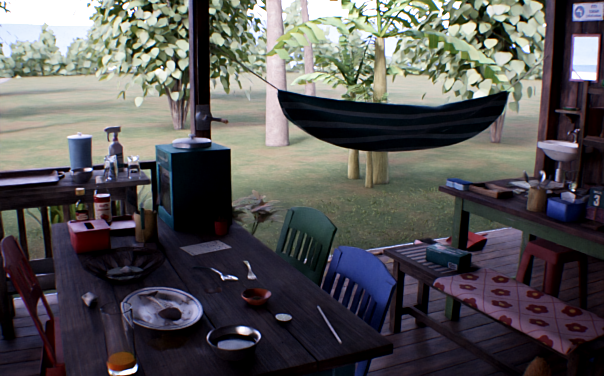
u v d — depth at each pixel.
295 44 5.337
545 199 2.426
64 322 1.333
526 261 2.945
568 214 2.250
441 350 2.696
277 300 1.497
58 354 1.770
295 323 1.363
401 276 2.815
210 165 2.118
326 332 1.317
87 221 1.932
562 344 1.823
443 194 6.030
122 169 3.053
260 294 1.511
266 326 1.346
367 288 1.662
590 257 4.011
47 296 3.254
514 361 2.569
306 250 2.202
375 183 6.529
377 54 6.257
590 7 4.075
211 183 2.136
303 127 3.613
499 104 4.304
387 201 5.697
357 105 3.680
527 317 2.037
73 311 1.397
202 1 3.144
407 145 4.032
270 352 1.221
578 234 2.150
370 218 5.062
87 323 1.334
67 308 1.413
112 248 1.895
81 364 1.143
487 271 2.510
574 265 3.849
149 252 1.849
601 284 3.488
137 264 1.748
